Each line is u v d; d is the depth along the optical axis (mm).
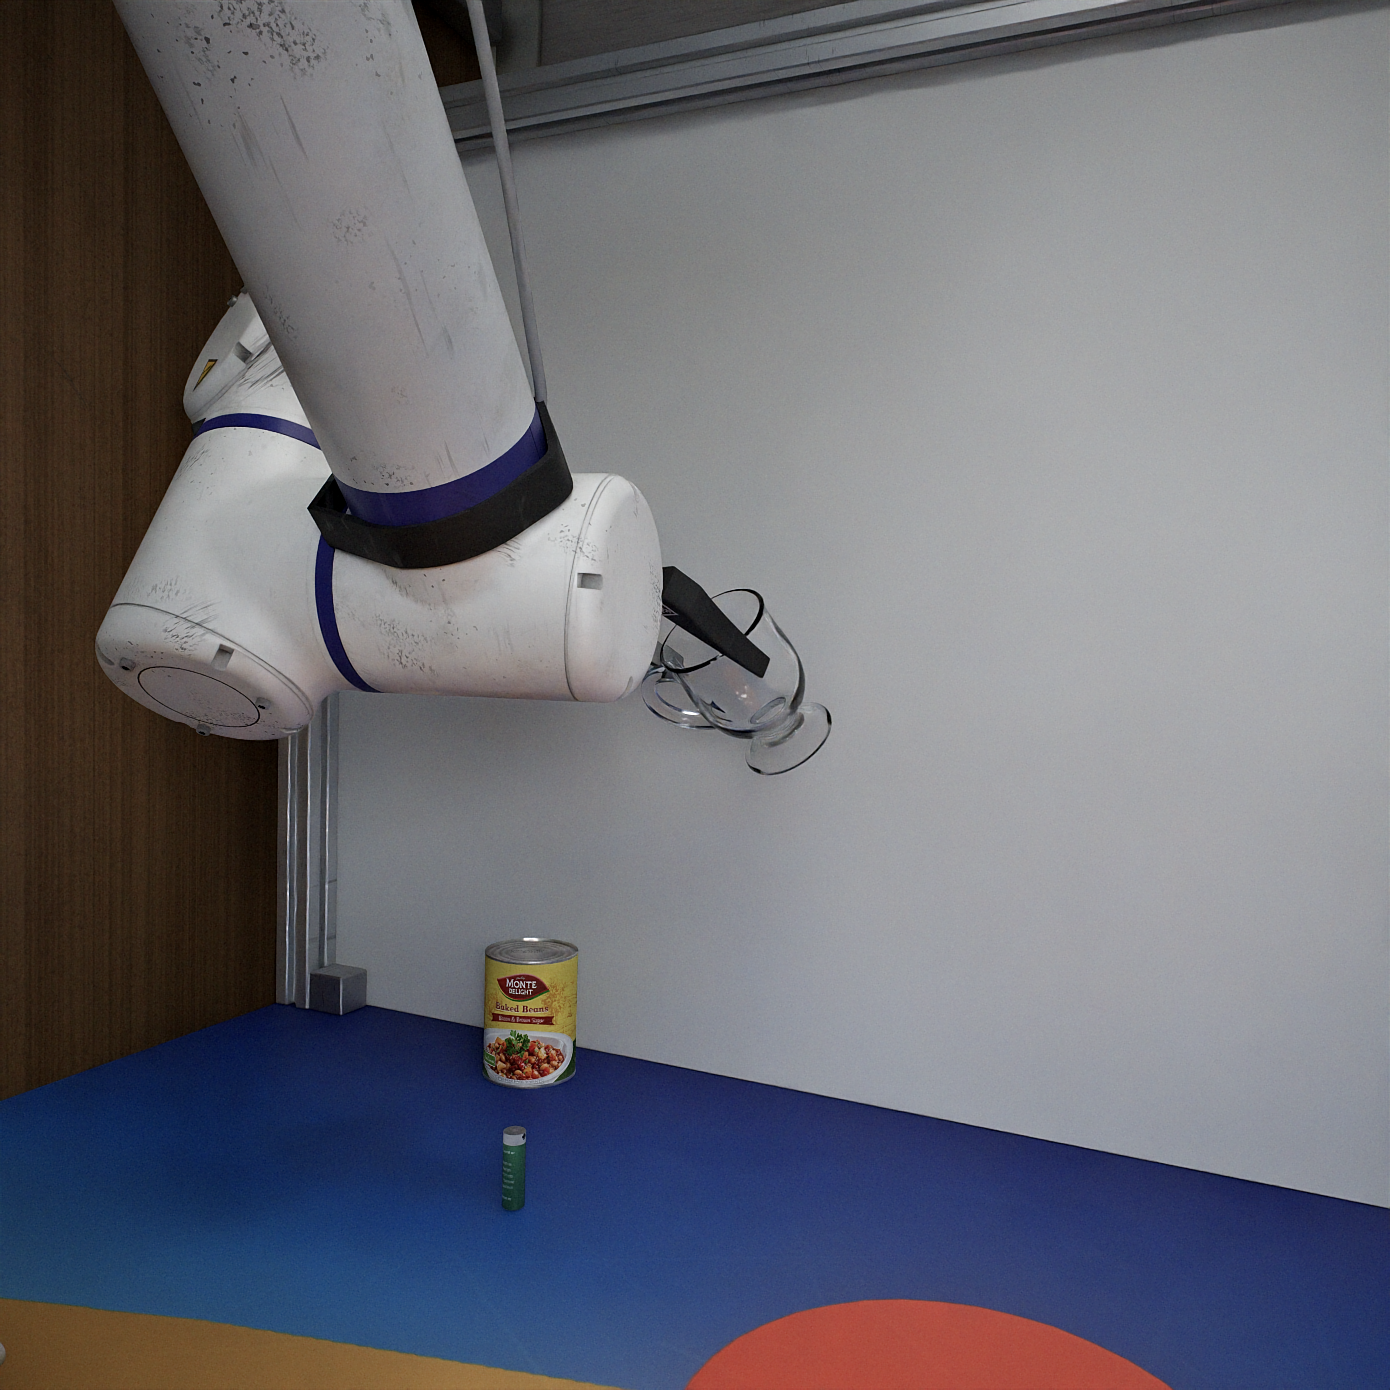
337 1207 752
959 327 889
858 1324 640
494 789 1082
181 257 1213
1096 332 848
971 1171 828
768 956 973
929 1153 855
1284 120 793
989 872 894
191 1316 630
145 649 517
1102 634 853
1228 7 796
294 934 1150
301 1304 644
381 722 1135
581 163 1022
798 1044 964
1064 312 857
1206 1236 745
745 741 975
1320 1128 804
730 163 963
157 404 1192
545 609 484
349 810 1156
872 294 917
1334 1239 746
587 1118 900
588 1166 820
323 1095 930
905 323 906
